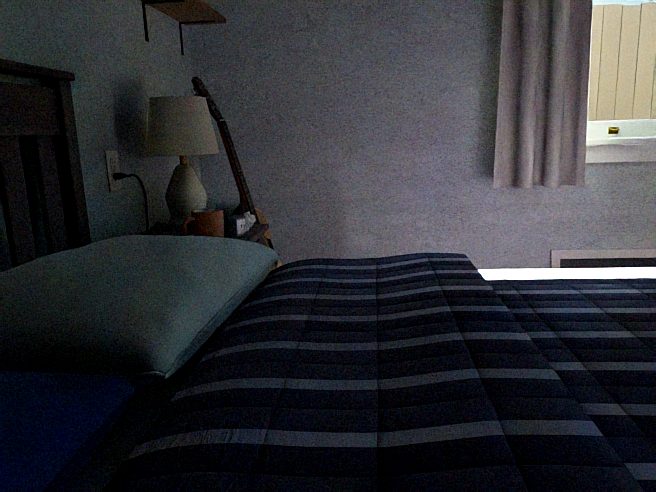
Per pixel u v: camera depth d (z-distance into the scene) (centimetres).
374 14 212.2
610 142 211.0
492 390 54.9
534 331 81.3
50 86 118.8
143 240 99.1
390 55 215.0
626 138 210.3
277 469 45.5
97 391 51.4
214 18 203.9
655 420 56.0
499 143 207.0
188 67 218.7
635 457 50.0
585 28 196.0
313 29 215.2
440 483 42.1
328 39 215.6
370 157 224.2
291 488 43.1
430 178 224.1
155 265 81.6
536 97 209.1
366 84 218.1
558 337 78.7
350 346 71.3
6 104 102.4
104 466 55.1
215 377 64.4
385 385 59.8
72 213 124.7
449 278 96.7
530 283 107.2
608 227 222.5
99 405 50.7
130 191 165.3
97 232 145.4
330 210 230.4
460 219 226.7
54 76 115.1
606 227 222.5
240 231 152.9
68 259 84.2
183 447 49.6
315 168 227.0
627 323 83.3
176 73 205.3
